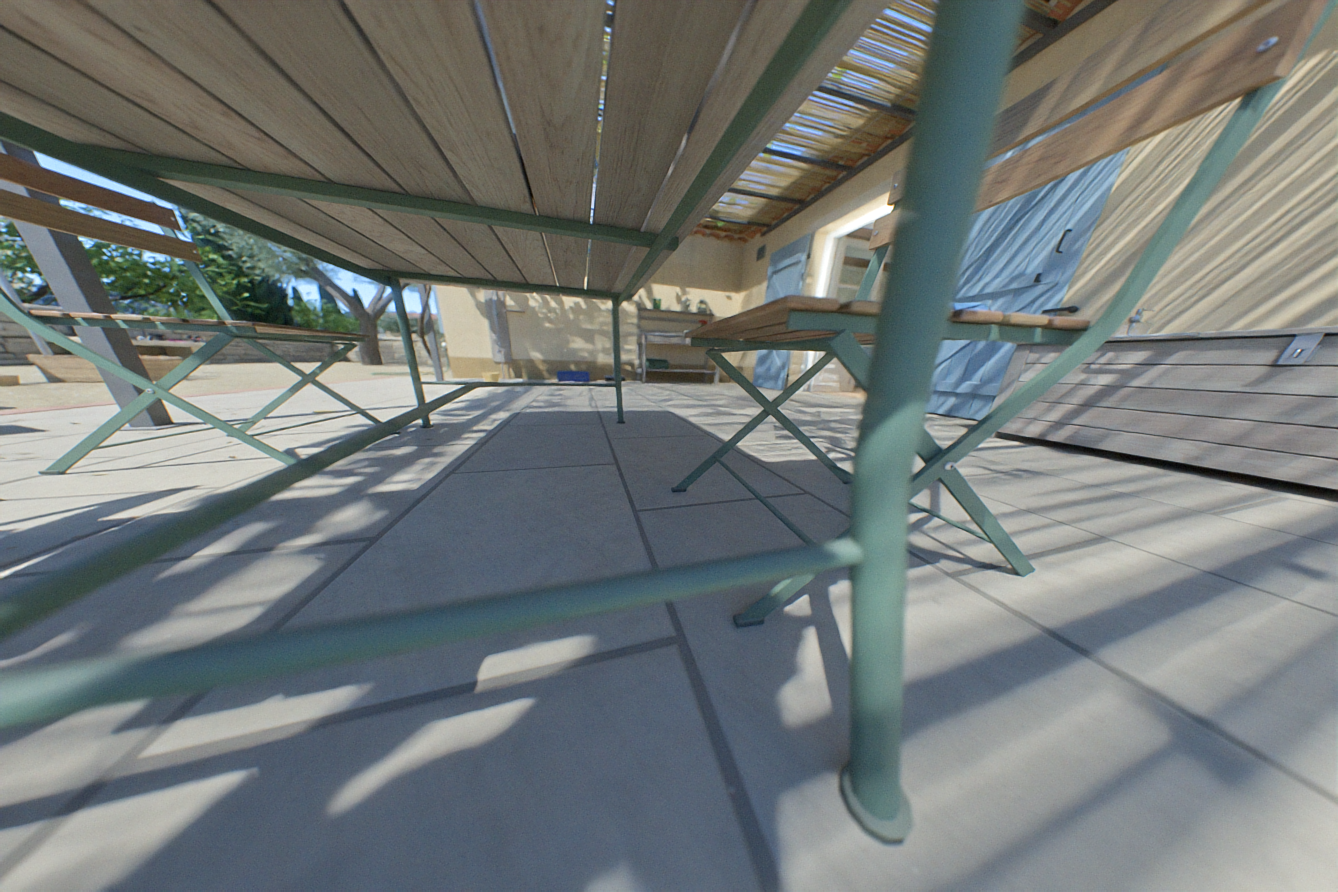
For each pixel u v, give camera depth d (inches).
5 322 145.42
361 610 14.00
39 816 7.63
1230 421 35.37
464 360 157.28
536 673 11.52
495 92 12.37
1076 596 16.41
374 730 9.56
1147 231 52.64
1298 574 19.03
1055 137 14.68
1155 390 39.89
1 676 3.68
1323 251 40.35
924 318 5.42
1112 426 43.26
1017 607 15.49
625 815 7.96
